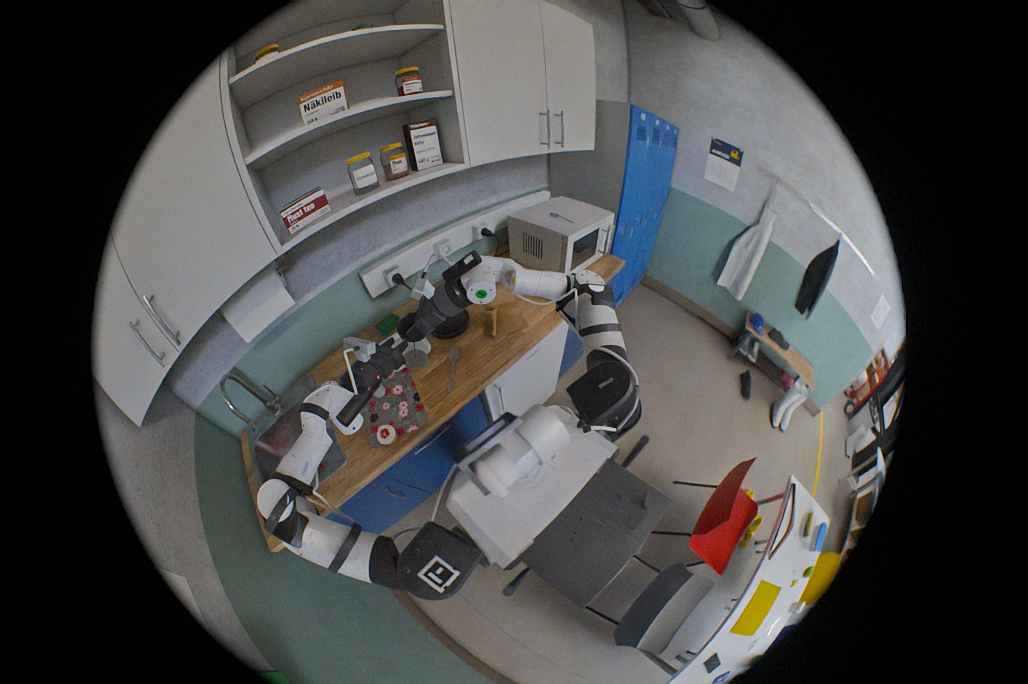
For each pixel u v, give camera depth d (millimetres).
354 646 315
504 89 493
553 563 237
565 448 353
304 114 281
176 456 256
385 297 1066
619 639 381
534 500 306
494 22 264
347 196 574
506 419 284
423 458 936
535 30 329
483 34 296
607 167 1003
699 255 1775
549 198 1301
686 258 1910
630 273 1918
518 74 468
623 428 455
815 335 963
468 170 955
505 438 274
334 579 626
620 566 212
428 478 1093
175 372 368
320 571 599
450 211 1039
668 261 2096
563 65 501
